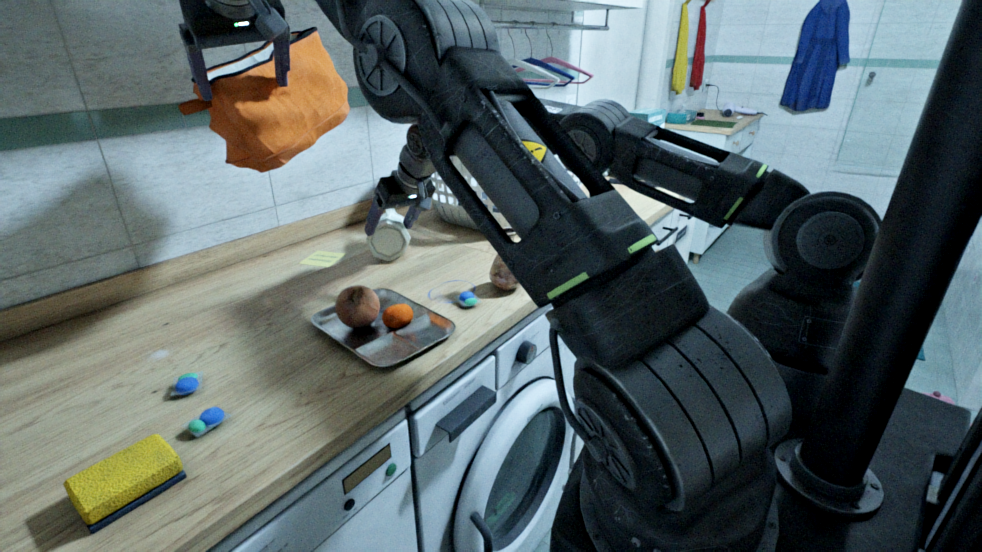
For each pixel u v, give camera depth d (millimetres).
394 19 339
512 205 339
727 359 287
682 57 2929
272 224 1174
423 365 766
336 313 843
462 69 331
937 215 341
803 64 3281
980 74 306
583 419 333
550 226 311
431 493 892
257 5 570
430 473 871
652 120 1694
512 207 339
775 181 570
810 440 459
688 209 633
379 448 733
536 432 1308
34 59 777
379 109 377
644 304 297
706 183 603
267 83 750
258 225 1147
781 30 3365
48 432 635
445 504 943
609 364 295
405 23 335
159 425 647
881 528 427
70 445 615
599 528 416
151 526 513
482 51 360
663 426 271
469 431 943
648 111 1705
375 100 374
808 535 421
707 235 3471
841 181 3448
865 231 530
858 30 3127
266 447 613
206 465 587
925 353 2365
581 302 295
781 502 451
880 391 401
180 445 615
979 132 315
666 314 299
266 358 782
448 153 359
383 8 344
